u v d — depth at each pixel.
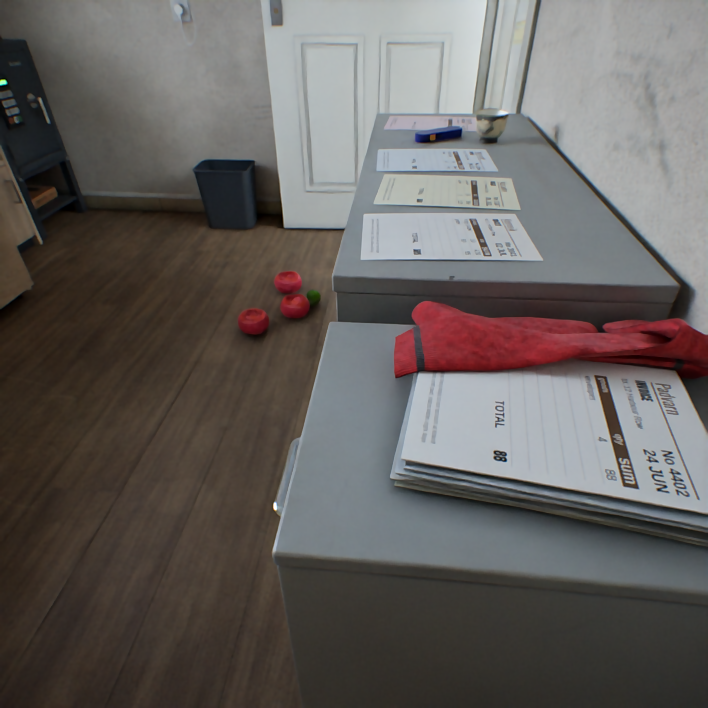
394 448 0.384
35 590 1.020
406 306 0.552
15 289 1.890
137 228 2.587
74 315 1.887
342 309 0.562
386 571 0.312
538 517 0.333
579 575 0.301
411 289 0.539
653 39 0.631
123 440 1.354
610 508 0.313
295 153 2.334
